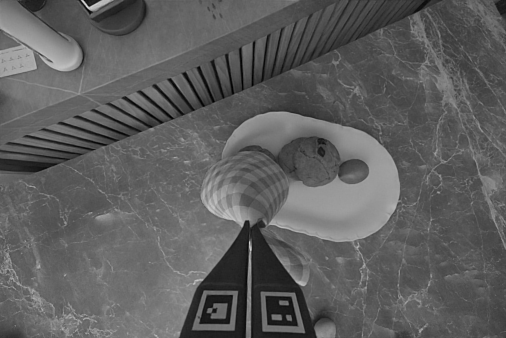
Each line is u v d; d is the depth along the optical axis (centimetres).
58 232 41.6
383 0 60.3
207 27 39.2
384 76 44.7
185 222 42.0
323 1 43.3
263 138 42.4
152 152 42.9
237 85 67.2
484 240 42.6
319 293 41.4
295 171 38.2
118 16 37.4
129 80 39.7
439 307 41.6
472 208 43.0
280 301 7.4
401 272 41.9
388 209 39.7
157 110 60.5
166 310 40.8
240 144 41.1
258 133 41.8
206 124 43.5
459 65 45.0
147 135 43.2
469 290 41.9
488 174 43.5
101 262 41.3
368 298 41.5
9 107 37.6
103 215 41.9
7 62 38.1
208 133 43.4
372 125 43.9
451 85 44.7
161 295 41.0
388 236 42.4
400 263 42.0
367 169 37.4
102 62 38.4
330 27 60.4
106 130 59.5
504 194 43.3
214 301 7.4
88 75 38.2
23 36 30.1
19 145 50.8
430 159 43.6
